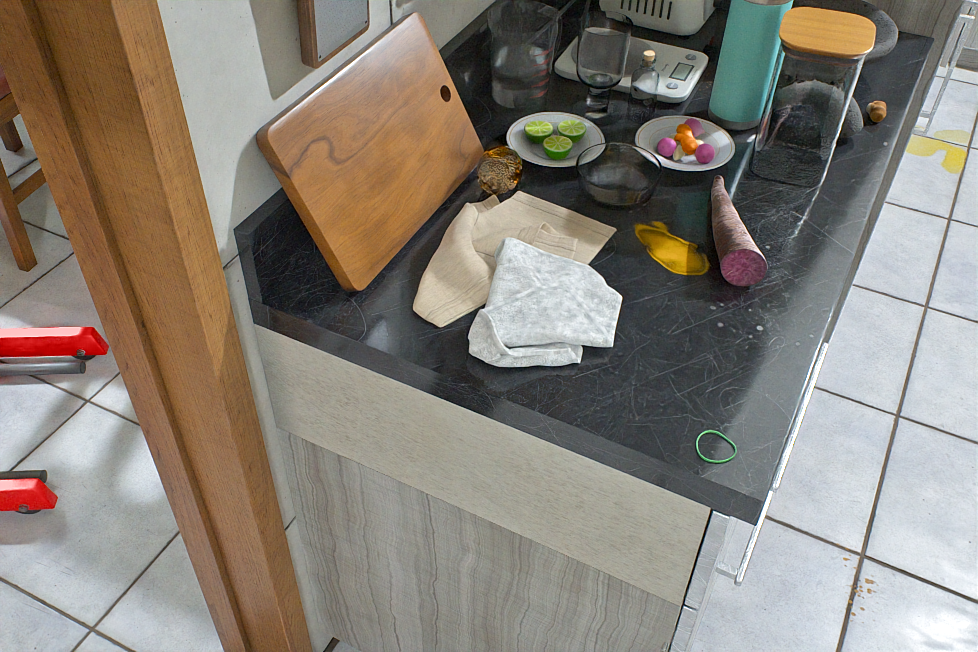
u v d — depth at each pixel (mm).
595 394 970
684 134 1269
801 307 1070
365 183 1077
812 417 2068
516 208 1188
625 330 1039
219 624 1577
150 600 1728
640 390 975
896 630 1710
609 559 1058
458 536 1185
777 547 1829
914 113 1670
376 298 1071
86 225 951
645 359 1007
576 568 1102
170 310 1005
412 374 1012
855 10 1488
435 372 990
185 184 896
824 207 1208
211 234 957
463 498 1122
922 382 2150
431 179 1171
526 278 1059
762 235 1164
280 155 978
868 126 1347
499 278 1061
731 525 1186
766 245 1150
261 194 1026
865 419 2067
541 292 1045
